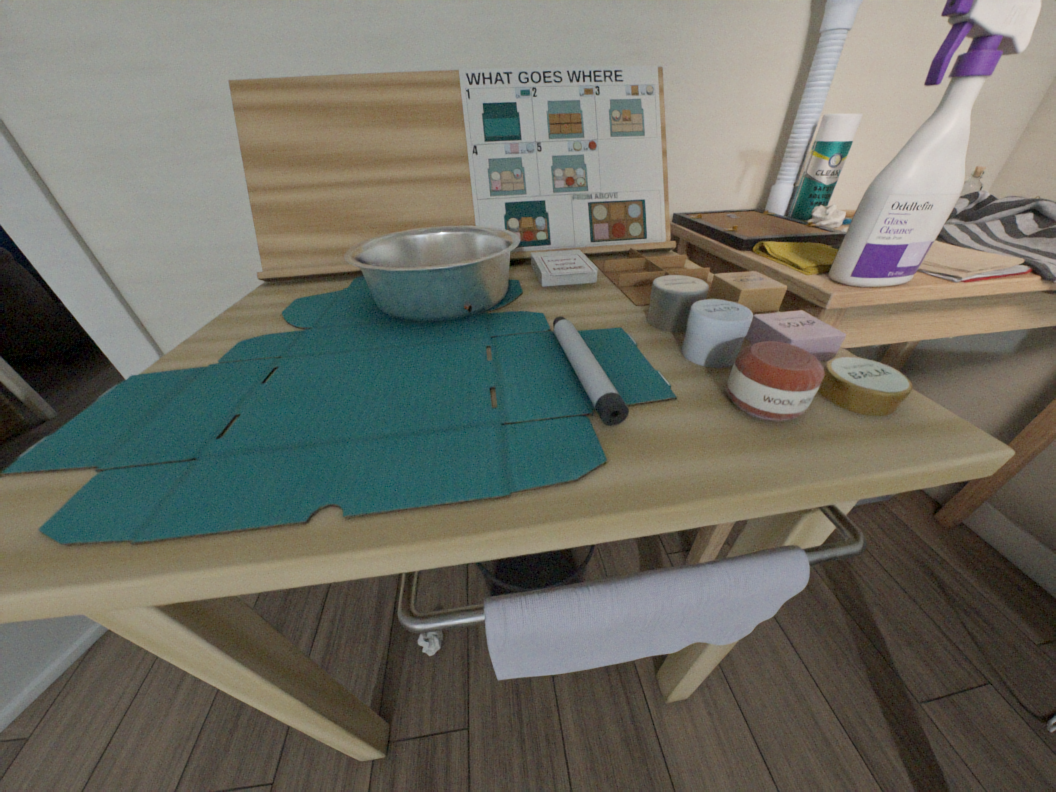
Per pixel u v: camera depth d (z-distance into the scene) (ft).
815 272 1.584
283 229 1.907
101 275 2.285
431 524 0.692
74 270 2.234
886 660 2.420
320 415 0.965
